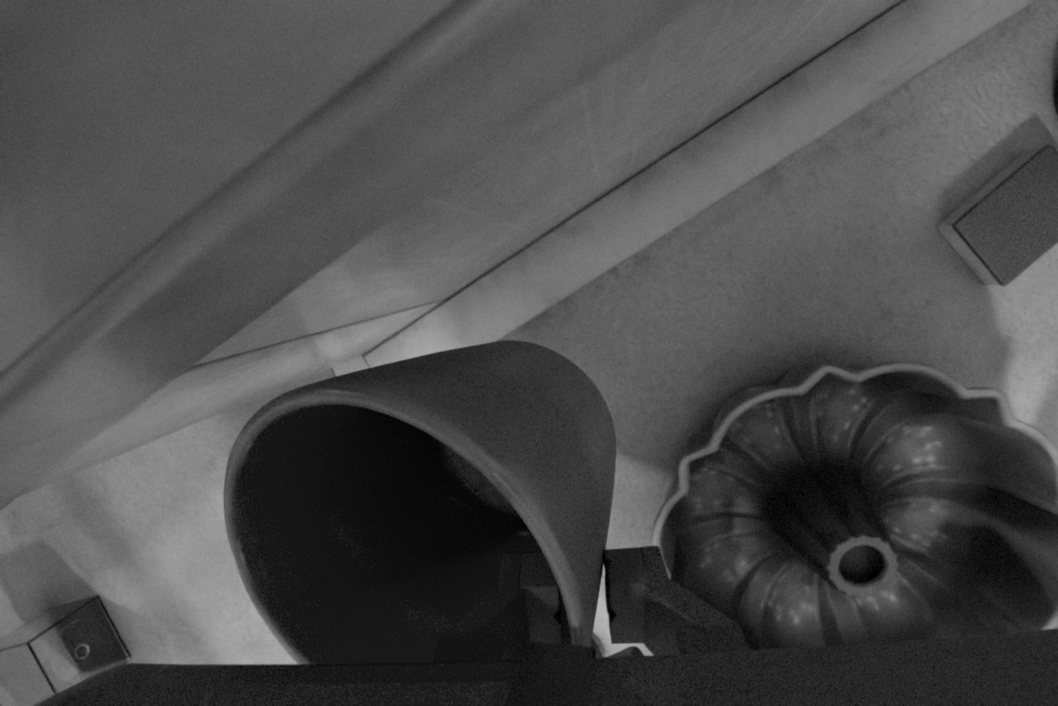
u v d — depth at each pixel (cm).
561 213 36.1
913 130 37.6
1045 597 33.3
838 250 39.6
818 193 39.1
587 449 15.4
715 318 41.6
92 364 6.2
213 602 52.0
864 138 38.1
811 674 8.9
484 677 9.3
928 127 37.5
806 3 19.9
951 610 38.7
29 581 54.7
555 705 8.3
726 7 14.6
